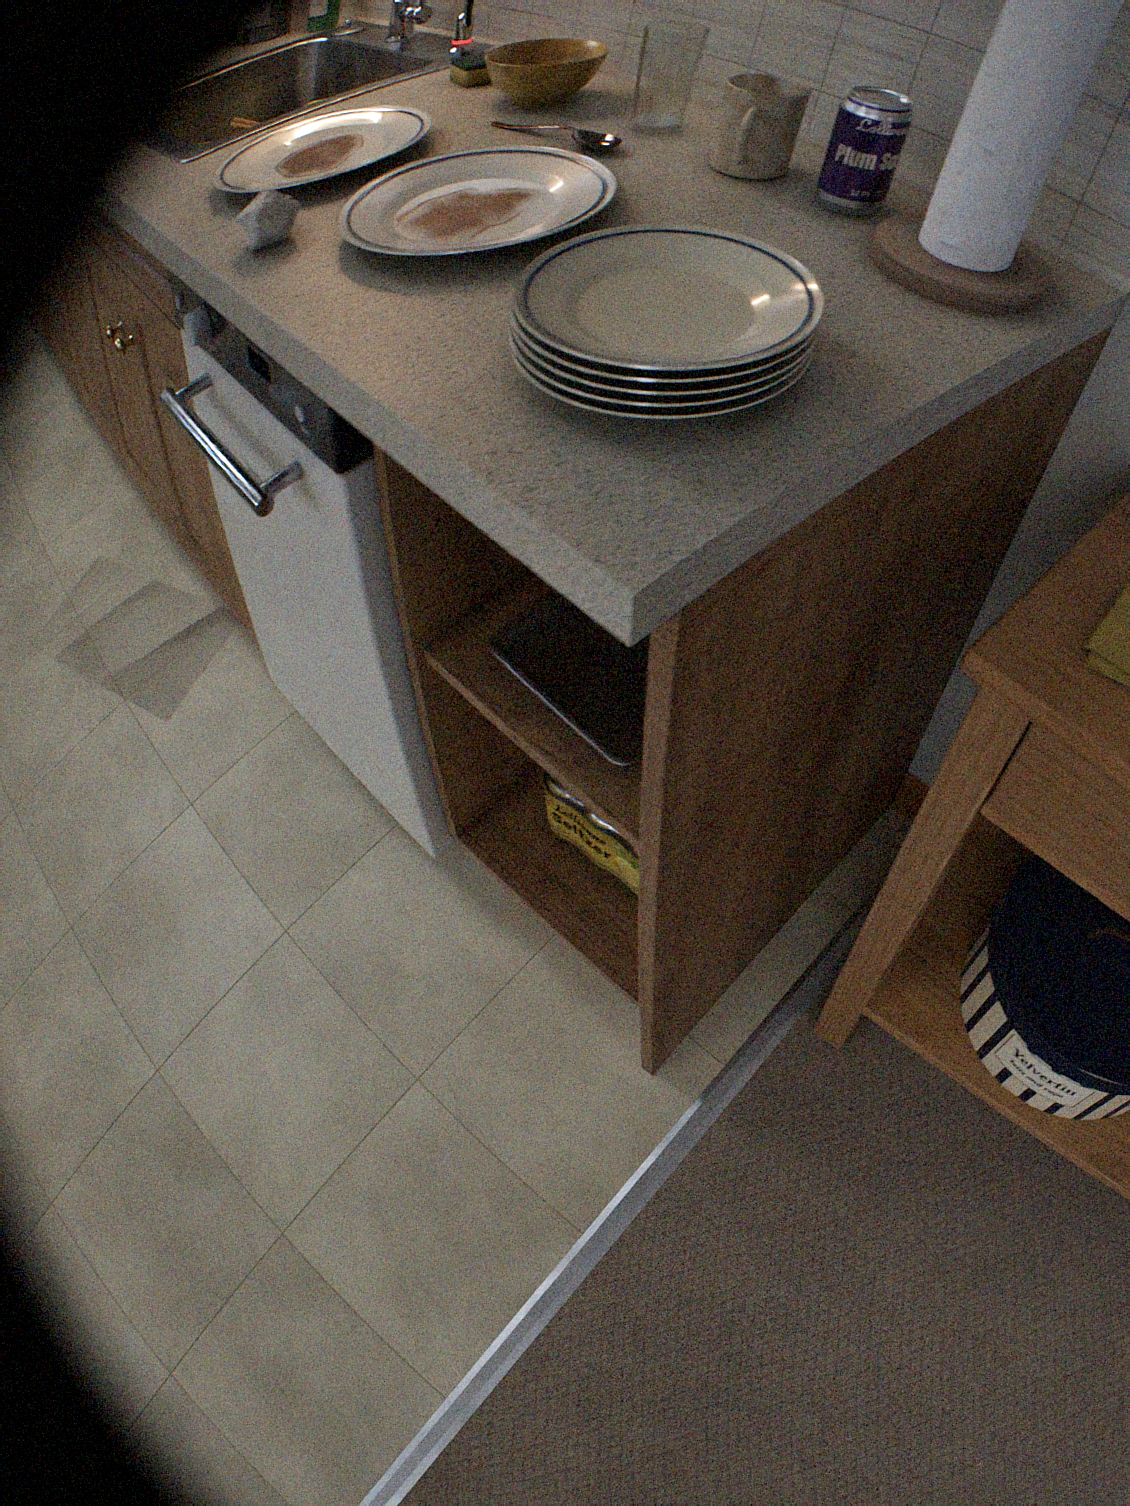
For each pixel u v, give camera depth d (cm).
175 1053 94.8
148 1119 88.2
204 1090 94.3
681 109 84.4
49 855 97.8
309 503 69.9
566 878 113.3
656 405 49.2
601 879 114.8
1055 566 76.3
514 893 110.2
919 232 73.1
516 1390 91.3
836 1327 109.2
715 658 59.5
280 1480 70.7
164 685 120.3
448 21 90.5
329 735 111.3
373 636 78.9
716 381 51.2
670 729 60.1
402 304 53.2
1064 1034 105.8
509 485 46.9
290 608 90.7
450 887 123.6
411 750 95.3
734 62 82.0
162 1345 72.8
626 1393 96.1
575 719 84.5
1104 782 71.3
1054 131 61.1
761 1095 123.4
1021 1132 131.6
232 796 116.8
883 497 66.7
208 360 66.7
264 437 68.0
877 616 84.2
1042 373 78.0
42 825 99.2
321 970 110.1
